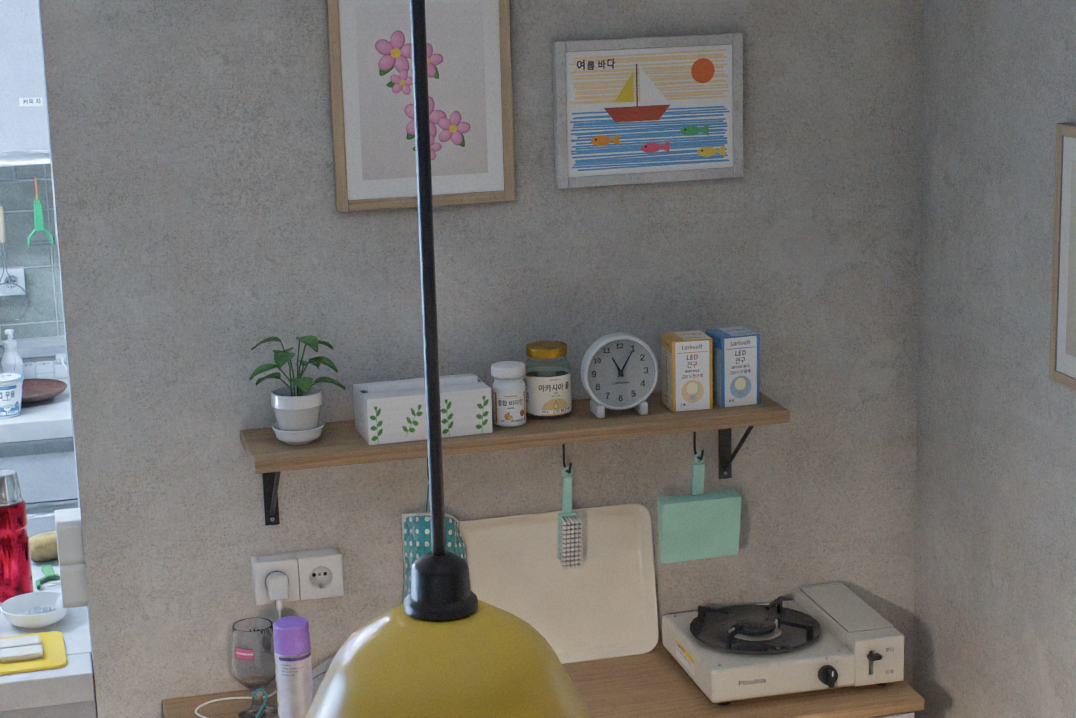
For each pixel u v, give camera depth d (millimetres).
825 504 3595
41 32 3092
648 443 3481
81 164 3133
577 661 3466
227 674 3375
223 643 3362
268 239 3234
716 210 3420
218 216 3206
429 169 1310
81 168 3134
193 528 3306
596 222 3370
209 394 3264
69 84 3102
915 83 3464
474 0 3216
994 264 3264
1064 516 3105
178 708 3310
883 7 3419
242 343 3260
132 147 3147
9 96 5161
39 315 5637
